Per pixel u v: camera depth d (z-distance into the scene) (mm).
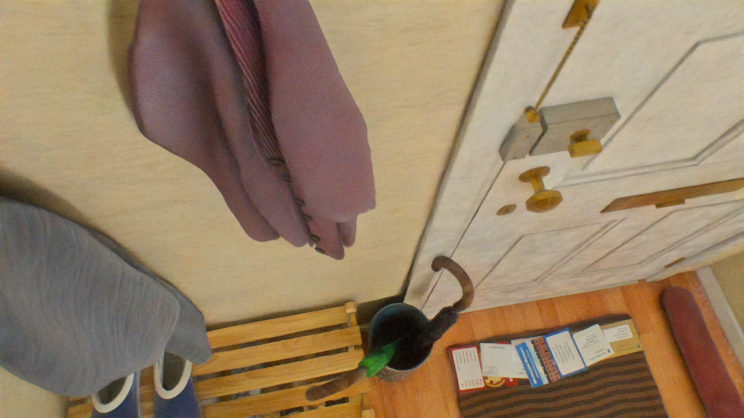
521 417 1720
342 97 375
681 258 1646
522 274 1490
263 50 320
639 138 742
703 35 544
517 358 1784
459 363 1774
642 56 538
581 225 1135
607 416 1726
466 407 1726
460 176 699
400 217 852
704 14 493
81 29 374
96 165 542
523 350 1792
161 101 407
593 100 600
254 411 1236
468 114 565
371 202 542
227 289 1062
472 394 1744
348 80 482
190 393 1202
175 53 366
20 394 1108
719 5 486
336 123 385
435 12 421
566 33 479
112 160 538
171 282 950
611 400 1746
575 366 1778
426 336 1276
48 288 514
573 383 1765
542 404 1737
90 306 599
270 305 1264
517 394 1748
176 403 1177
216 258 874
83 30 375
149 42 339
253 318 1363
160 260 834
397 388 1755
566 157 745
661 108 667
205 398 1246
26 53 387
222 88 350
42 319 481
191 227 734
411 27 432
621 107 640
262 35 297
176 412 1175
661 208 1082
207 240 791
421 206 822
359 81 486
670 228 1280
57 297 531
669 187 960
